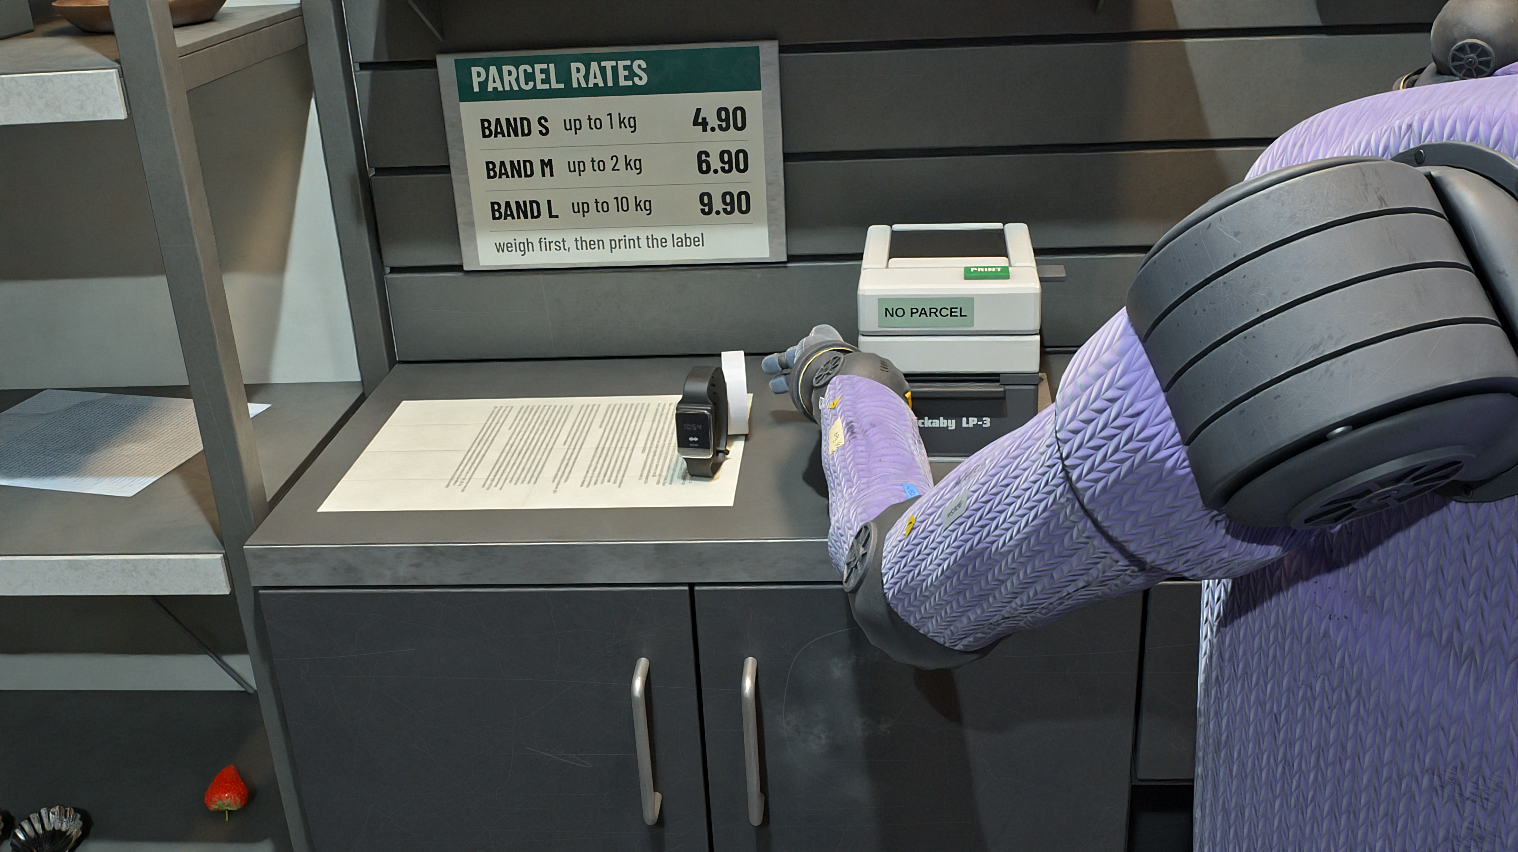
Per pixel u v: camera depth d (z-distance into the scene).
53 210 1.426
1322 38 1.261
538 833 1.175
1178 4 1.257
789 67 1.302
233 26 1.163
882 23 1.281
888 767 1.126
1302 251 0.423
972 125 1.312
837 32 1.287
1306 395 0.414
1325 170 0.430
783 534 1.059
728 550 1.059
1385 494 0.443
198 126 1.382
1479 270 0.450
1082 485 0.506
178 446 1.326
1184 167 1.315
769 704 1.109
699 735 1.126
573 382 1.376
